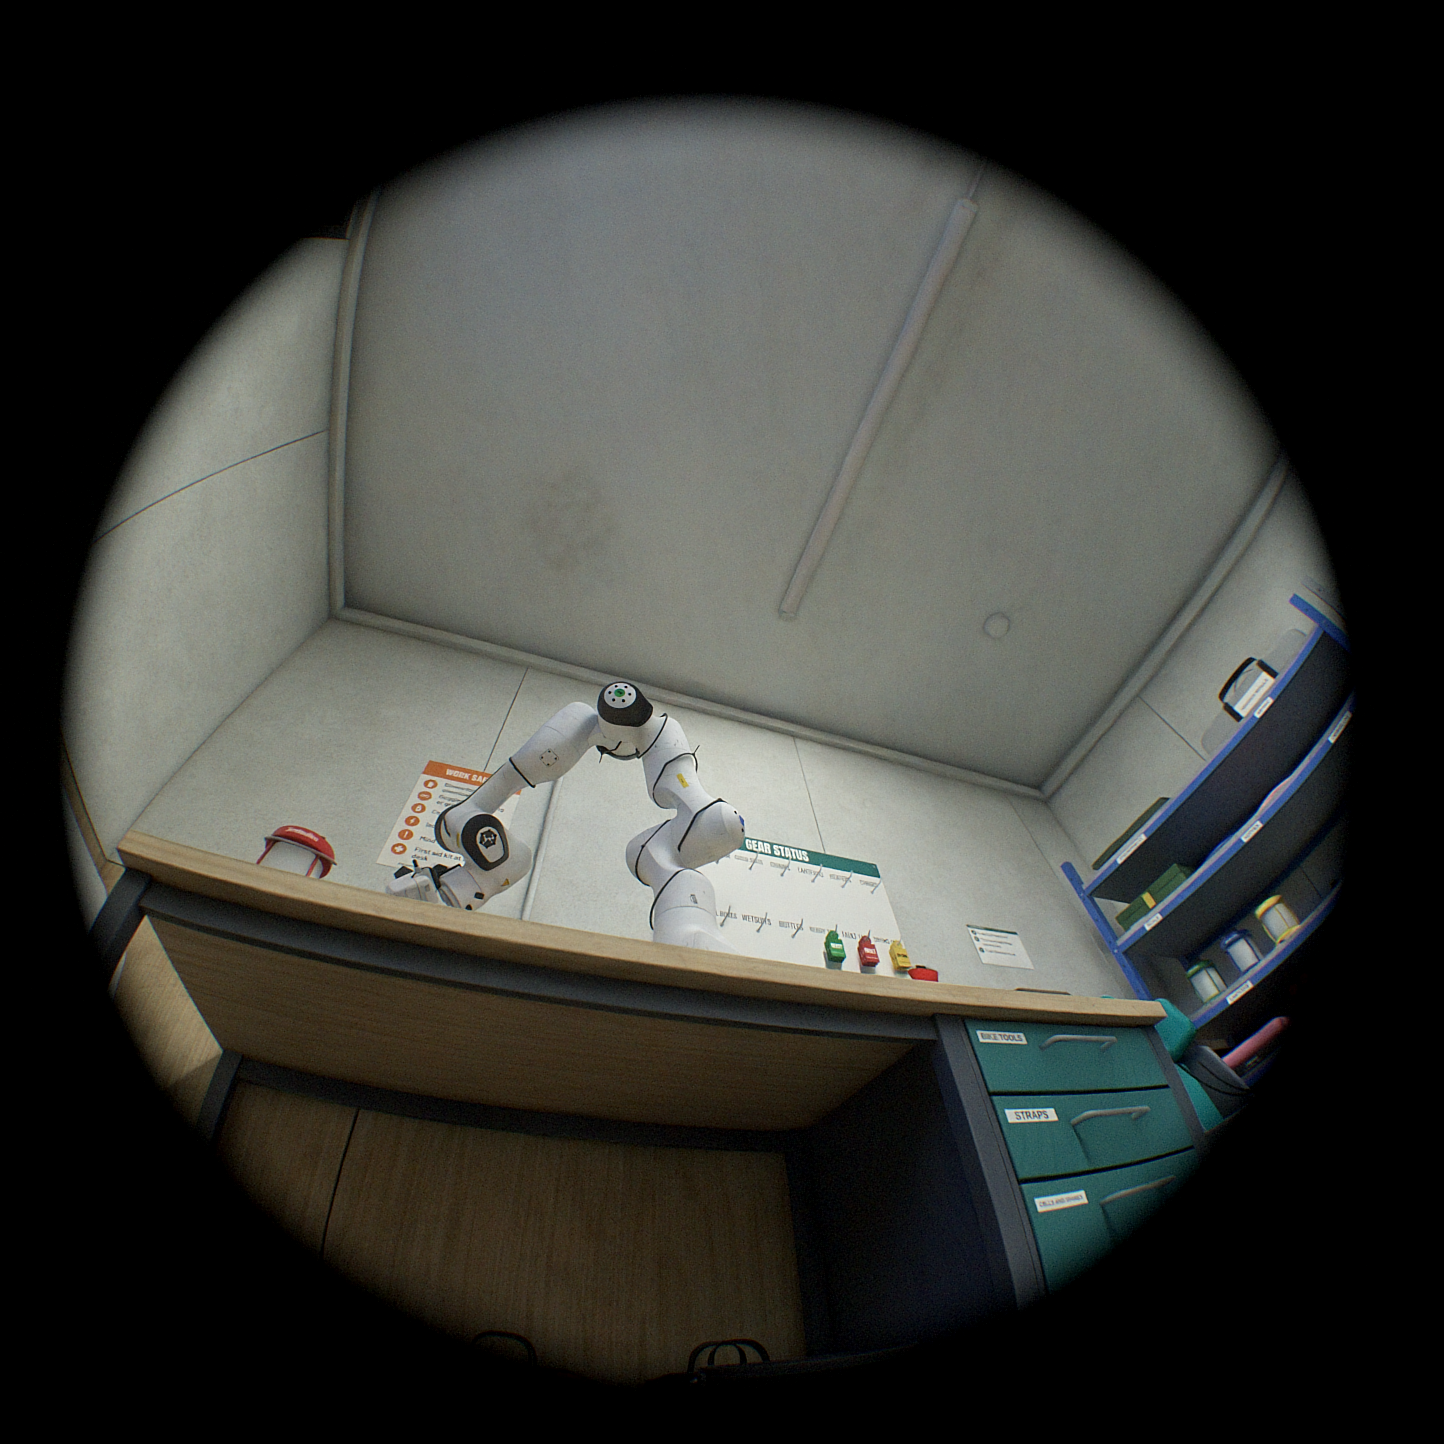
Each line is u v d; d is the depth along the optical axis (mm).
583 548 2109
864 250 1556
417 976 658
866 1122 989
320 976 735
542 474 1939
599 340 1693
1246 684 1718
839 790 2348
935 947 1823
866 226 1513
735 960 778
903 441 1916
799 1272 967
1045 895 2256
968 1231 695
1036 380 1787
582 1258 909
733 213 1489
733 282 1608
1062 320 1663
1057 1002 909
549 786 1813
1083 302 1621
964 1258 682
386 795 1566
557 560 2132
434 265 1519
